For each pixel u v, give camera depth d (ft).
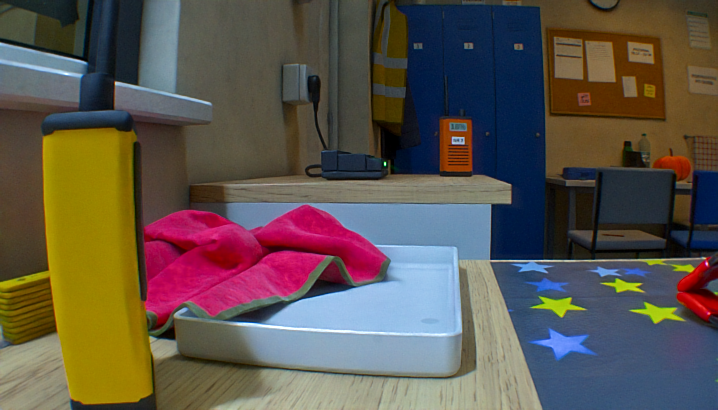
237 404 0.621
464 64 9.529
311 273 1.151
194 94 2.235
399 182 2.174
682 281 0.887
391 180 2.435
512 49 9.358
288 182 2.271
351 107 7.306
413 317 0.992
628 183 7.056
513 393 0.649
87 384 0.508
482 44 9.438
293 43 3.702
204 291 0.912
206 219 1.424
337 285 1.265
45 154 0.478
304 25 3.966
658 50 10.310
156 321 0.874
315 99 3.552
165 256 1.176
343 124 7.346
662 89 10.392
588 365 0.714
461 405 0.624
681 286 0.888
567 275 1.349
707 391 0.560
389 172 9.798
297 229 1.401
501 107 9.502
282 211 2.156
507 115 9.499
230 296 0.910
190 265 1.084
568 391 0.631
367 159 2.453
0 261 1.091
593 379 0.660
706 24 10.025
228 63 2.587
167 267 1.054
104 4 0.601
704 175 6.776
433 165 9.801
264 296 1.004
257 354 0.746
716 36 10.019
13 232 1.147
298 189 2.137
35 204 1.242
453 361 0.707
